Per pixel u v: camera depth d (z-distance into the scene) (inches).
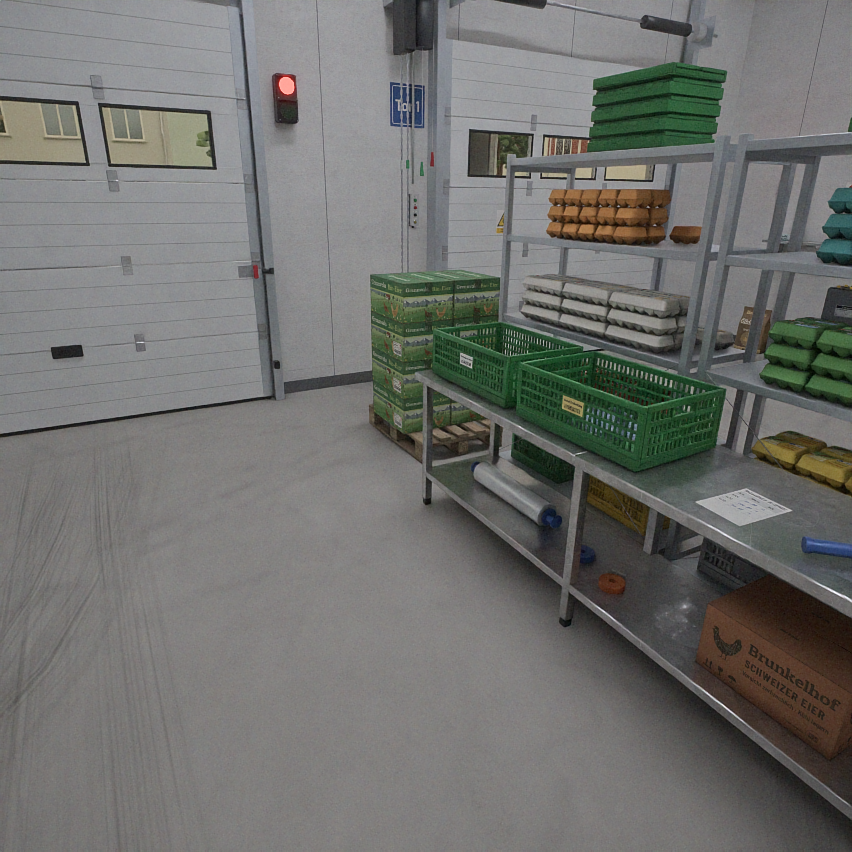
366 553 107.79
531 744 70.48
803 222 84.81
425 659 83.25
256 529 115.15
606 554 94.04
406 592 97.29
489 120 193.25
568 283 108.07
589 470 76.98
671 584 86.88
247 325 177.24
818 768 58.97
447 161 190.73
